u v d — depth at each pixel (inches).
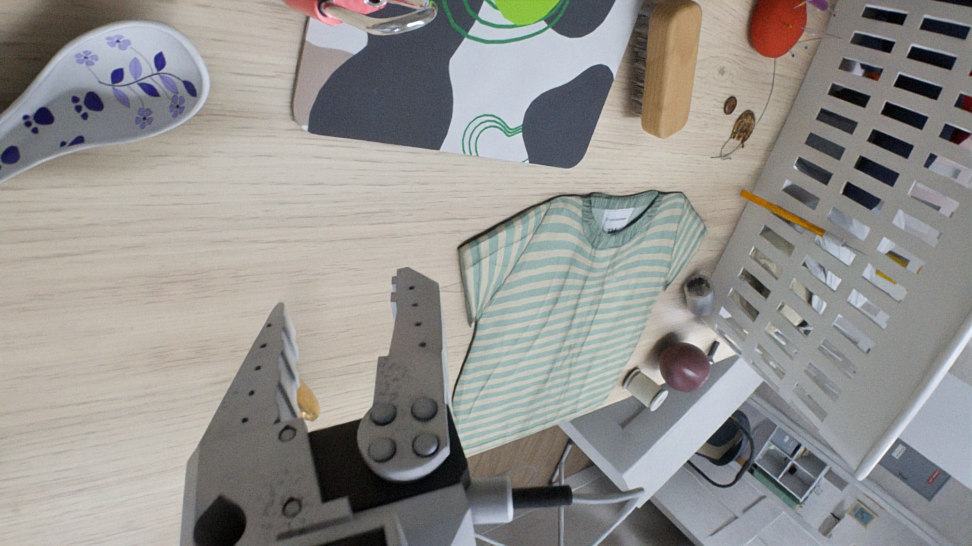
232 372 12.09
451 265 14.46
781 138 21.62
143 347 10.48
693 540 105.34
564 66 13.04
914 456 135.81
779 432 250.26
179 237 9.85
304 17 9.19
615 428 54.92
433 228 13.44
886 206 18.16
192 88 7.50
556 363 19.90
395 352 6.12
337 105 10.27
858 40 21.64
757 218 22.62
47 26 7.00
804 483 252.79
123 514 12.18
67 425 10.24
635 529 113.85
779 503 127.66
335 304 12.86
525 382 19.29
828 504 245.39
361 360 14.31
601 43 13.34
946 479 128.97
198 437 12.42
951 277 16.33
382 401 5.11
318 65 9.66
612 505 118.68
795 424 164.75
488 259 14.88
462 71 11.48
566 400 21.78
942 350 16.53
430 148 12.03
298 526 4.28
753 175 22.07
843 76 19.32
